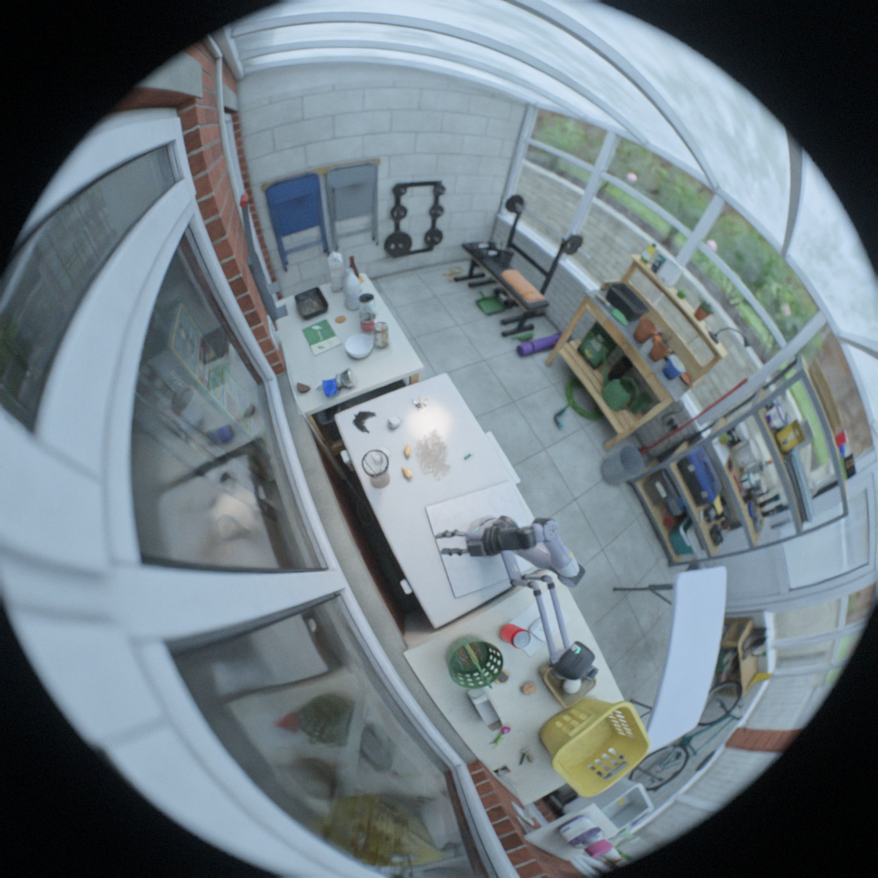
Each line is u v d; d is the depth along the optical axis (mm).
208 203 407
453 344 2461
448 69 840
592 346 2119
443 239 2675
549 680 738
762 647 936
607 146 1129
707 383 2472
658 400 1957
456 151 1726
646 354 1537
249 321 827
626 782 600
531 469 2060
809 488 698
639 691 1348
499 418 2204
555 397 2354
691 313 1300
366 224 2142
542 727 651
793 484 734
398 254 2535
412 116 1280
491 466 1121
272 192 1396
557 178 2923
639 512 2003
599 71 287
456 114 1346
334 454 1511
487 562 961
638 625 1610
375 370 1186
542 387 2379
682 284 2247
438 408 1200
